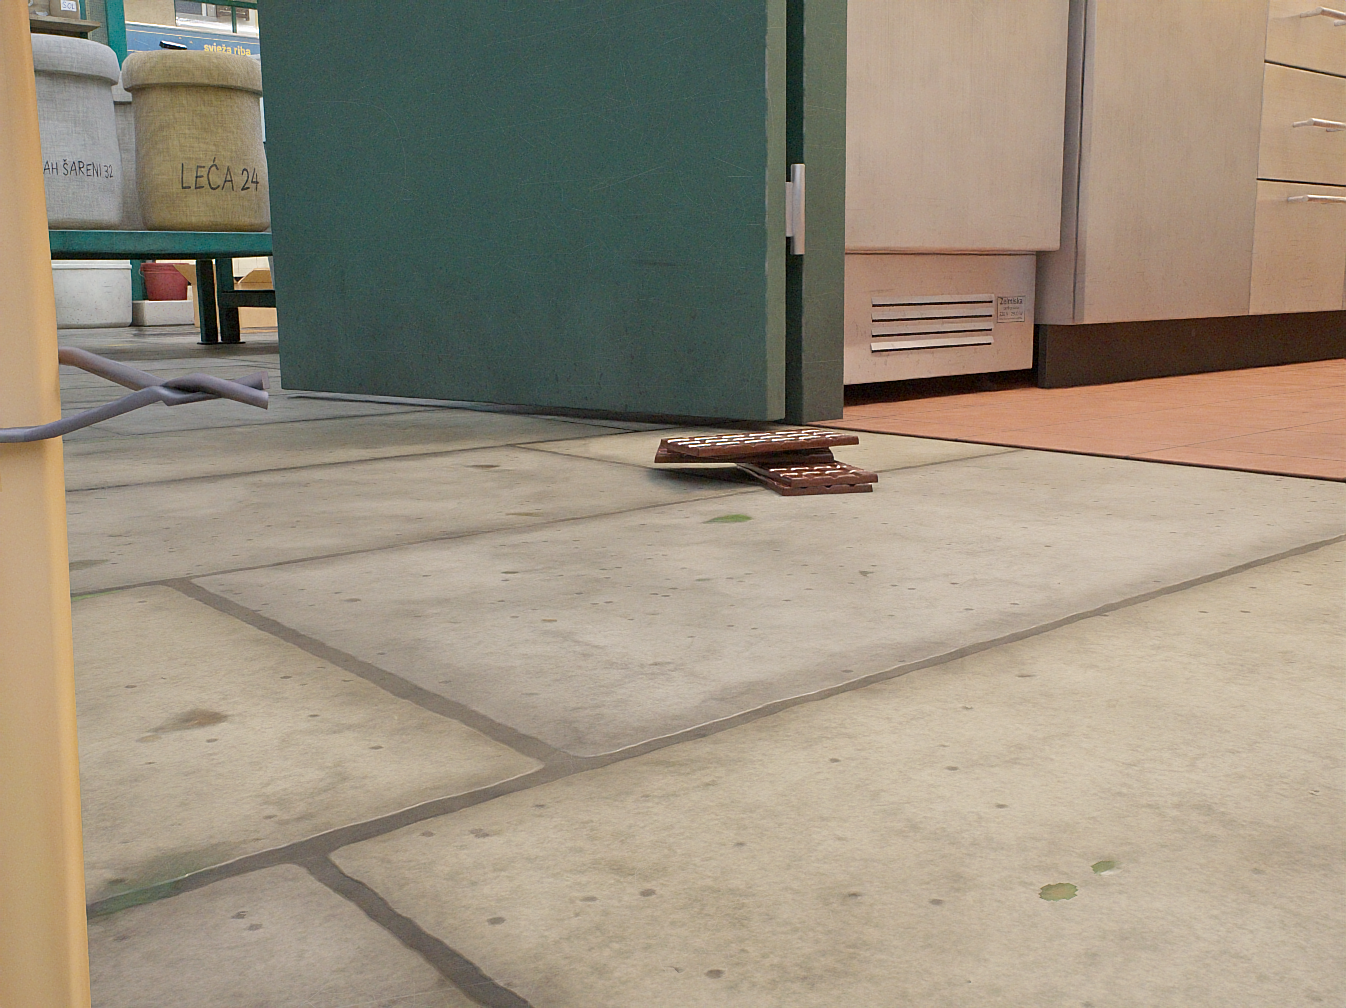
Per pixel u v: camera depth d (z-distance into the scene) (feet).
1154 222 6.648
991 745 1.611
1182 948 1.120
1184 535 2.888
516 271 5.603
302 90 6.296
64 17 18.779
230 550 2.856
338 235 6.287
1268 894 1.216
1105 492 3.472
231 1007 1.047
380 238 6.106
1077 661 1.956
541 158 5.424
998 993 1.054
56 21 18.598
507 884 1.255
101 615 2.304
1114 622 2.173
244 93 10.597
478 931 1.165
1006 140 5.945
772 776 1.519
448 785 1.504
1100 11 6.128
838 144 5.042
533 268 5.541
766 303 4.852
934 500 3.381
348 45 6.050
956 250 5.965
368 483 3.791
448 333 5.917
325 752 1.615
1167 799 1.438
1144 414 5.267
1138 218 6.550
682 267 5.062
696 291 5.037
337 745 1.639
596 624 2.202
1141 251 6.604
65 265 18.054
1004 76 5.879
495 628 2.184
